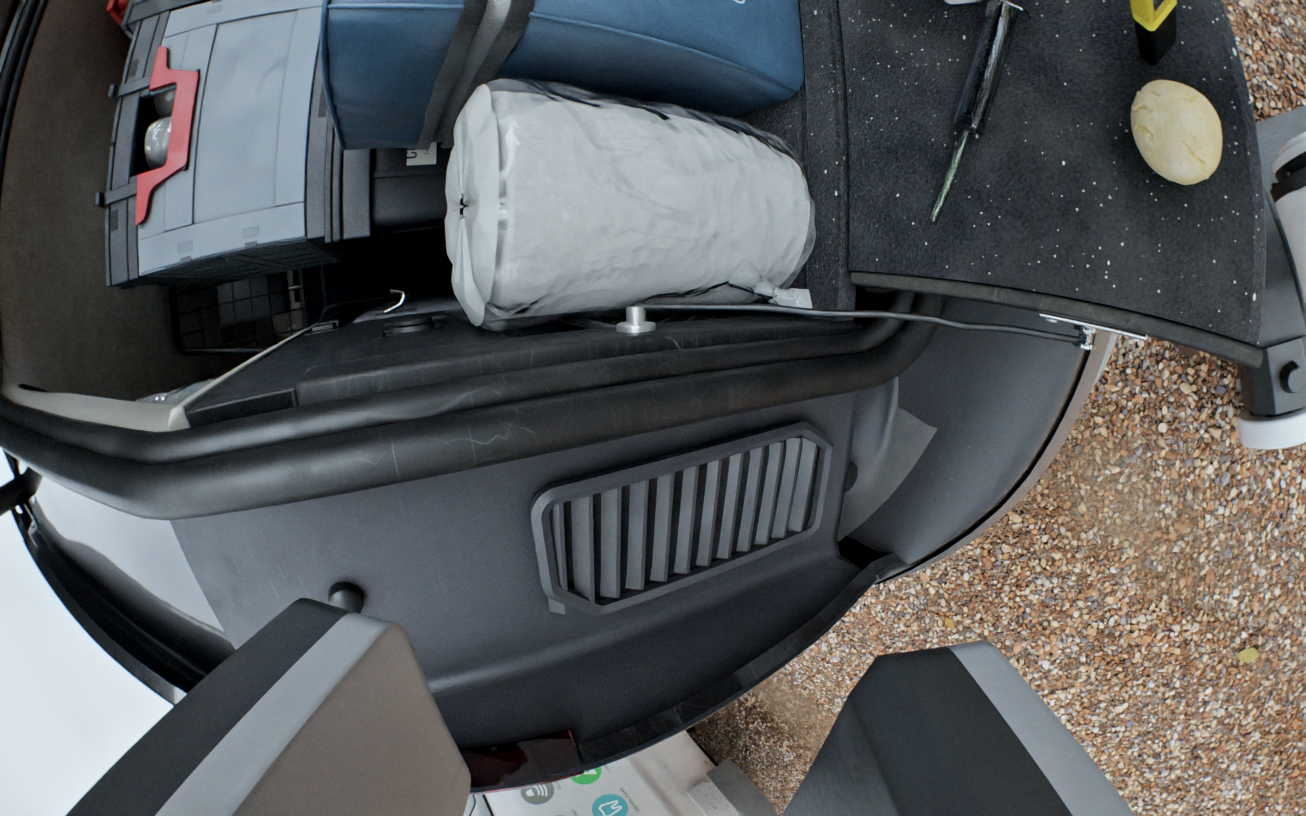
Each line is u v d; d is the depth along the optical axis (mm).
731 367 260
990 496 331
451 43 185
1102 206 151
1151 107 90
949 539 368
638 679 285
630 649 312
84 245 286
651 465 275
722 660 302
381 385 185
